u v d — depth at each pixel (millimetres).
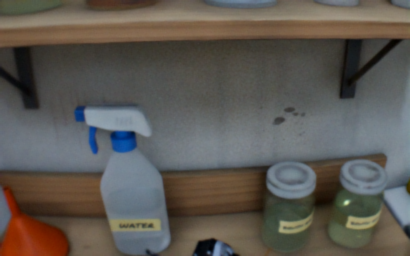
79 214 530
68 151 508
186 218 562
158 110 511
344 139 591
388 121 596
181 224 547
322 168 579
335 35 312
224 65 505
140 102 501
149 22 279
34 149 496
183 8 333
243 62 509
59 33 267
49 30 264
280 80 529
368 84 561
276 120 552
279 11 332
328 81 545
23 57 439
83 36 272
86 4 354
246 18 295
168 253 484
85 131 501
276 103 542
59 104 479
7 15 304
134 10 320
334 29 310
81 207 525
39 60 451
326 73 539
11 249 390
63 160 511
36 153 499
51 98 473
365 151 610
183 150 542
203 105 521
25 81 451
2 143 481
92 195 521
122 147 421
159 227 459
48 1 381
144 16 294
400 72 564
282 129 560
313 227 553
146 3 358
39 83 462
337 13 336
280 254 496
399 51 550
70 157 512
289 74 528
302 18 304
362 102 571
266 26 298
